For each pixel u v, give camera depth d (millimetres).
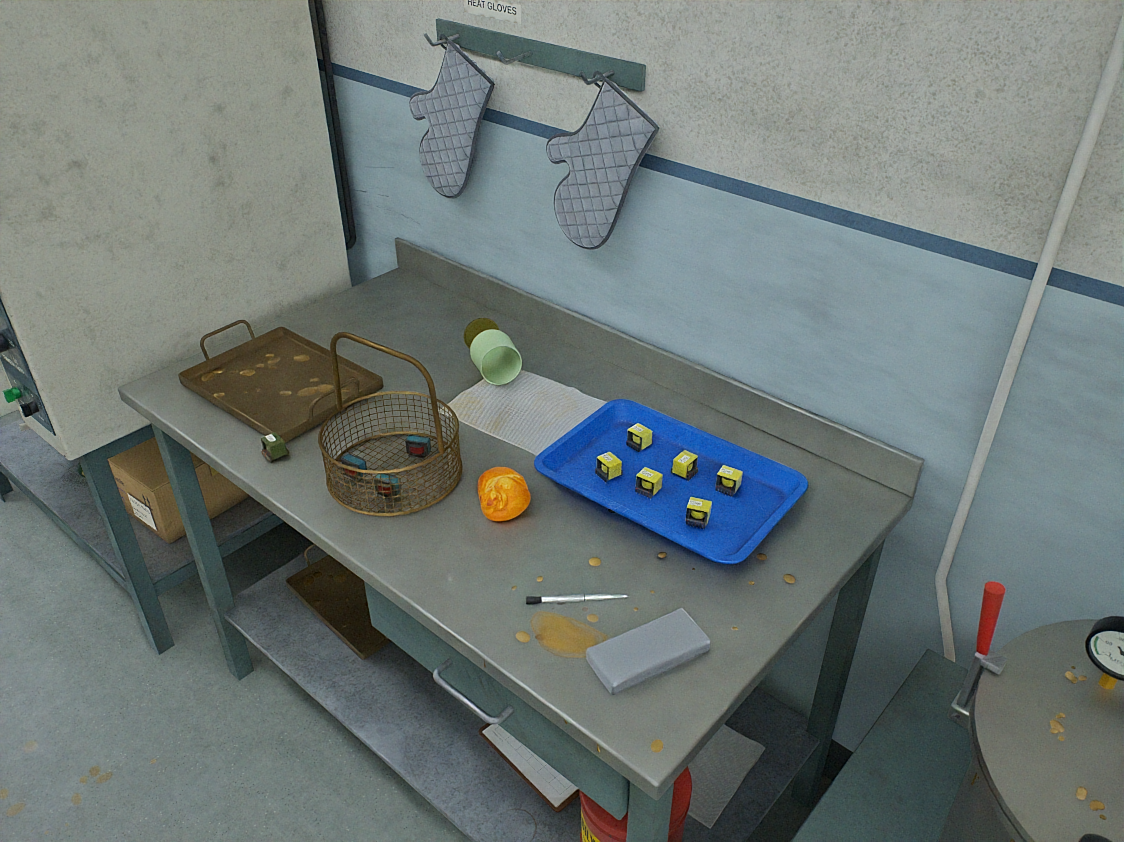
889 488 1449
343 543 1345
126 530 1992
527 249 1830
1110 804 901
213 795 1899
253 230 1930
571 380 1702
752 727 1778
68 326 1716
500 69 1666
